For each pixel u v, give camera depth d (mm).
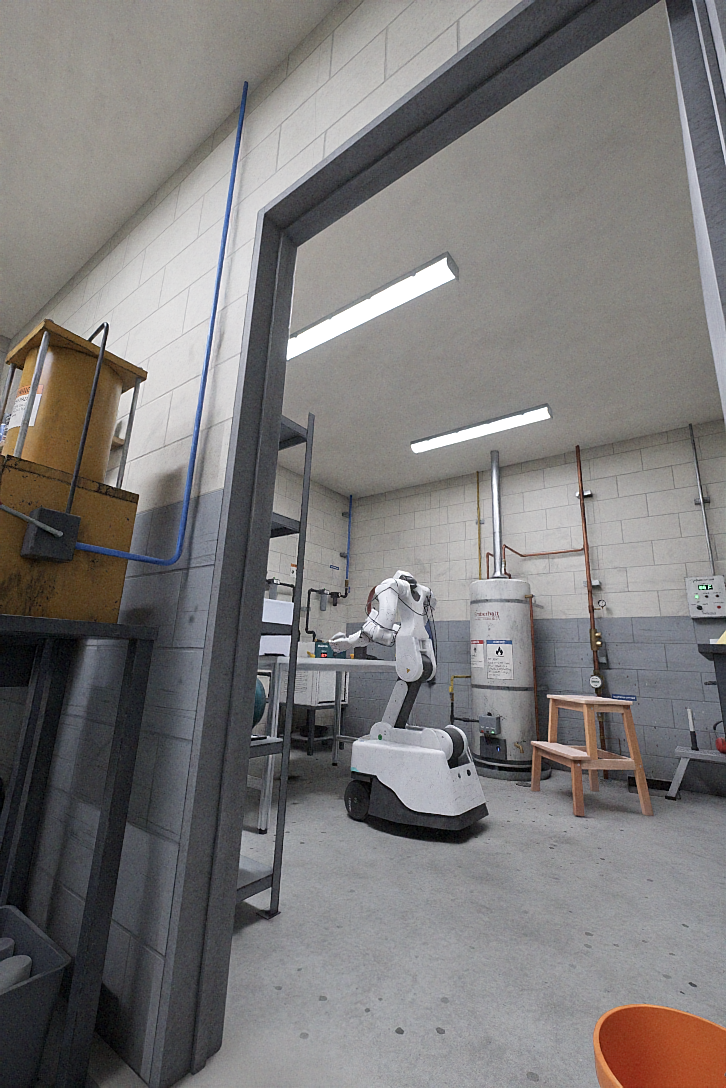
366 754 2445
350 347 3012
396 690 2650
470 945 1384
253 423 1278
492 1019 1100
